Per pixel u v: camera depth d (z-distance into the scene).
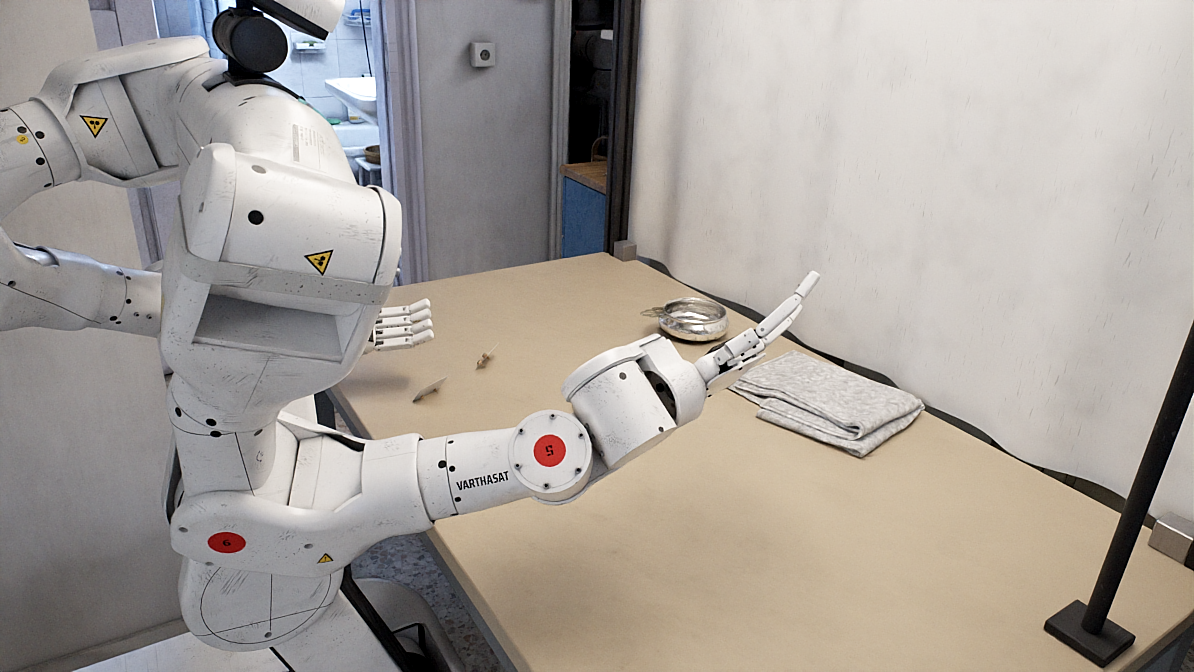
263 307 0.601
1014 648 0.781
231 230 0.520
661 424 0.742
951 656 0.768
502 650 0.820
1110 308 0.976
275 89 0.682
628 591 0.829
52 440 1.356
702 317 1.481
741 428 1.139
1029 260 1.057
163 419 1.440
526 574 0.846
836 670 0.746
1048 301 1.031
